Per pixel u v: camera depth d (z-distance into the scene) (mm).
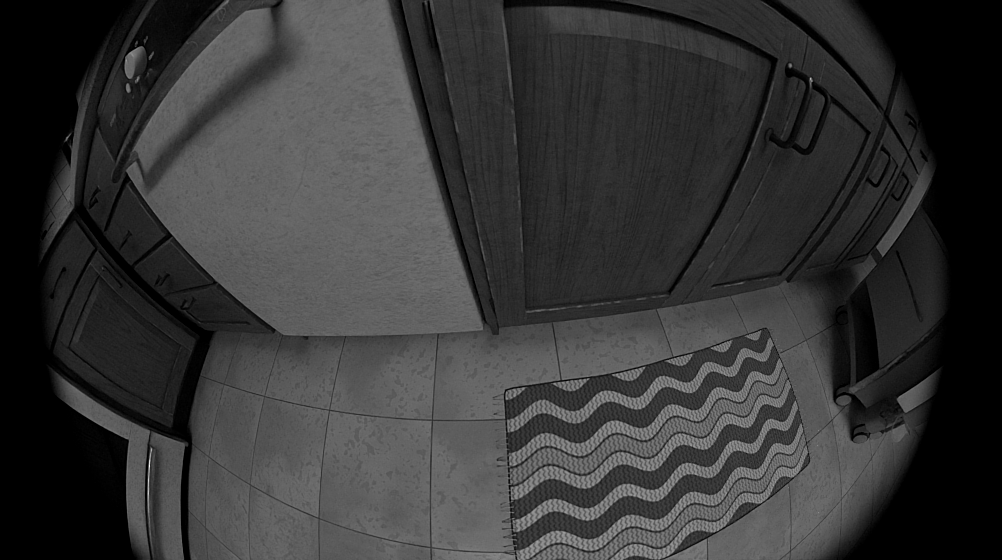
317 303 449
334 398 574
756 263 393
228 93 134
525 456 461
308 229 300
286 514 353
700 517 289
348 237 318
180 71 63
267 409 546
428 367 615
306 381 606
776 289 587
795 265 401
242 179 219
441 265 373
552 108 203
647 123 207
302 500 389
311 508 379
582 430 479
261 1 68
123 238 203
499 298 445
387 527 370
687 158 233
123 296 261
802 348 439
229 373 623
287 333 574
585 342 610
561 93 192
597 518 353
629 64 163
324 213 282
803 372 397
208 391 570
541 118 213
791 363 429
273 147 200
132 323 291
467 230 346
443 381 589
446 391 573
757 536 189
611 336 609
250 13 82
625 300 474
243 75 127
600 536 326
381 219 299
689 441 409
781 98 137
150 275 335
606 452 440
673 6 108
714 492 315
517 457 462
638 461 413
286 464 447
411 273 385
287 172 228
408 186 265
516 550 332
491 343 640
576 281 417
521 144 240
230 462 416
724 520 260
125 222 180
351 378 609
